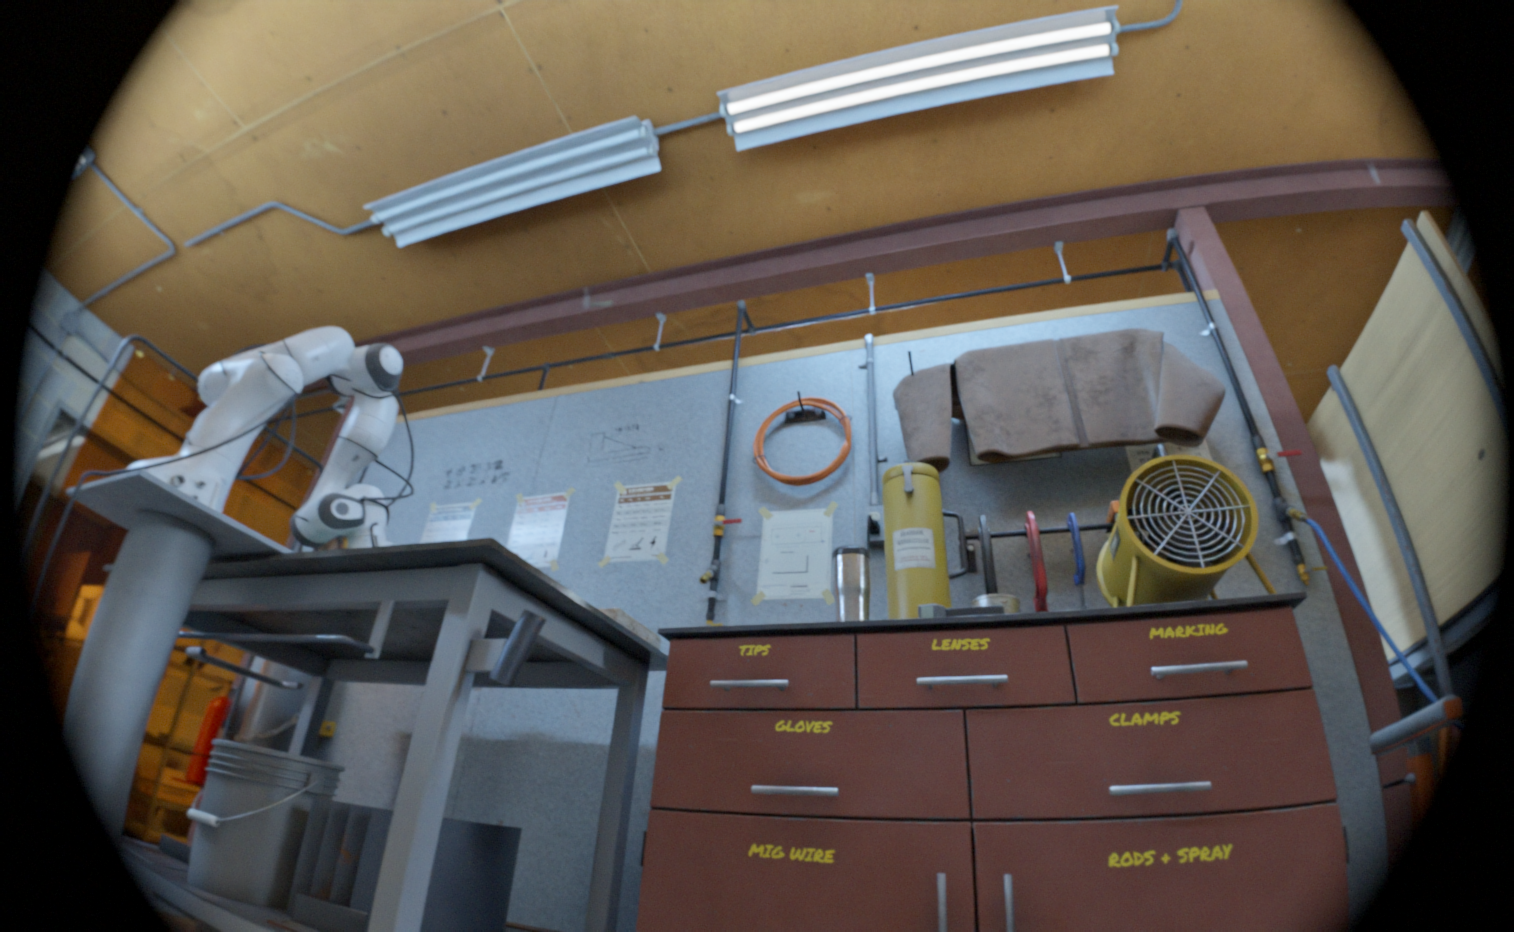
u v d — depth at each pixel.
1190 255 2.073
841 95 2.007
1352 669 1.302
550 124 2.186
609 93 2.083
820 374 2.197
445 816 1.776
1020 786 1.011
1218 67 1.825
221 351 3.346
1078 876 0.920
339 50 1.937
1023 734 1.049
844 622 1.226
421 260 2.752
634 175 2.262
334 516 1.380
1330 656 1.332
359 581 1.116
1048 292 2.717
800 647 1.239
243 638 1.043
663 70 2.009
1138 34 1.781
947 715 1.101
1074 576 1.559
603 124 2.182
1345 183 2.008
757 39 1.910
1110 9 1.674
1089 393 1.690
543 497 2.284
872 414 2.017
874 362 2.154
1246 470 1.607
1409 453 1.264
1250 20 1.677
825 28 1.869
